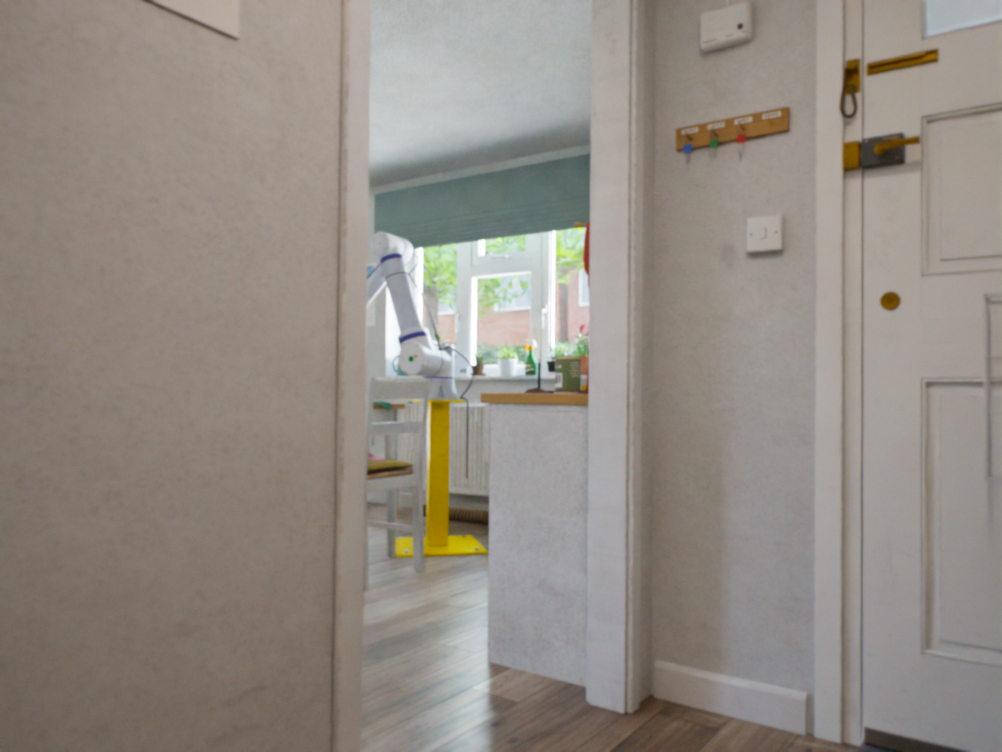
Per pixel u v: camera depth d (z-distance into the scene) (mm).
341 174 1175
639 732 1851
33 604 825
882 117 1790
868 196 1803
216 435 1006
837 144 1830
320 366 1149
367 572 3180
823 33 1853
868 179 1804
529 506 2251
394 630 2618
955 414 1700
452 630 2624
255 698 1054
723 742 1802
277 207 1086
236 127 1032
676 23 2084
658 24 2114
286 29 1099
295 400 1111
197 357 984
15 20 812
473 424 4923
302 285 1122
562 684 2150
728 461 1978
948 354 1704
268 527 1072
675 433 2062
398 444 5467
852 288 1817
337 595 1161
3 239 803
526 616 2250
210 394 999
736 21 1955
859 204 1812
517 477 2278
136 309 919
